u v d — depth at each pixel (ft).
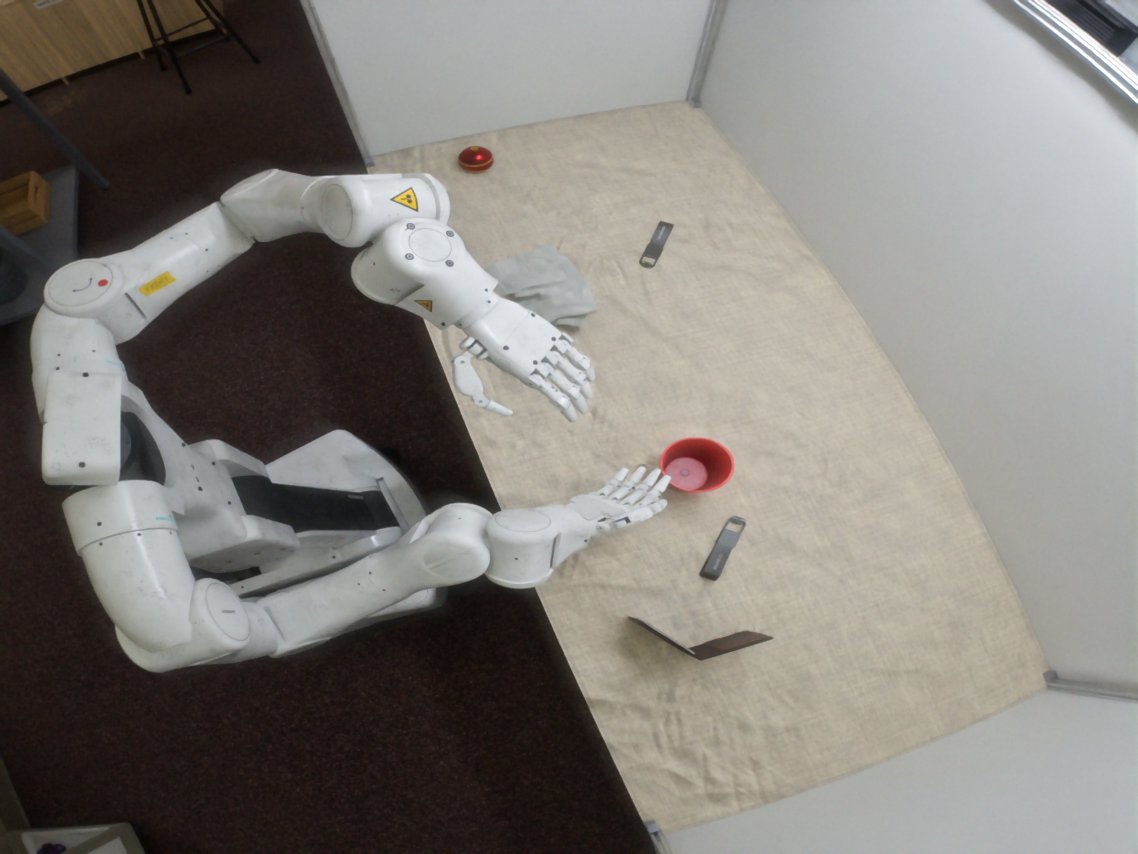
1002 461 3.111
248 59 8.406
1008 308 2.686
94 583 1.773
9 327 6.786
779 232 4.108
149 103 8.120
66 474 1.650
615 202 4.183
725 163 4.321
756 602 3.296
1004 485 3.152
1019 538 3.147
